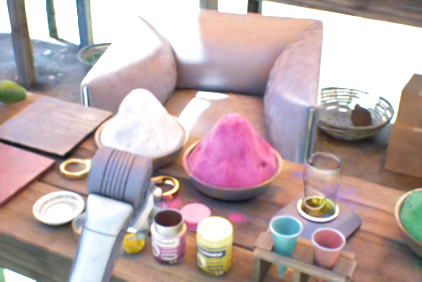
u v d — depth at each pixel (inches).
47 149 54.60
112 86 73.87
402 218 44.88
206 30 88.86
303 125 68.27
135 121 51.44
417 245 43.20
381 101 128.72
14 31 124.83
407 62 145.47
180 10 91.15
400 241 46.01
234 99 86.91
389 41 156.37
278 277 41.83
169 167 53.65
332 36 158.52
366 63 144.74
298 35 86.55
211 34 88.56
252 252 44.60
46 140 55.87
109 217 30.14
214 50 88.07
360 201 49.96
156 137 51.72
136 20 87.28
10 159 53.16
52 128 57.68
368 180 104.45
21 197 49.67
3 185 49.95
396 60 146.49
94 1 177.87
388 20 89.81
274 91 77.22
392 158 105.79
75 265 29.95
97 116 59.74
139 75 78.85
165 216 43.78
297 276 38.61
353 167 107.71
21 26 124.02
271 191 50.92
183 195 50.25
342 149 112.63
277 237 38.51
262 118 83.98
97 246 29.90
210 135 49.39
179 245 42.74
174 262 43.26
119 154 31.07
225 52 87.79
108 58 76.26
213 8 102.98
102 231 30.00
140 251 44.49
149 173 31.20
